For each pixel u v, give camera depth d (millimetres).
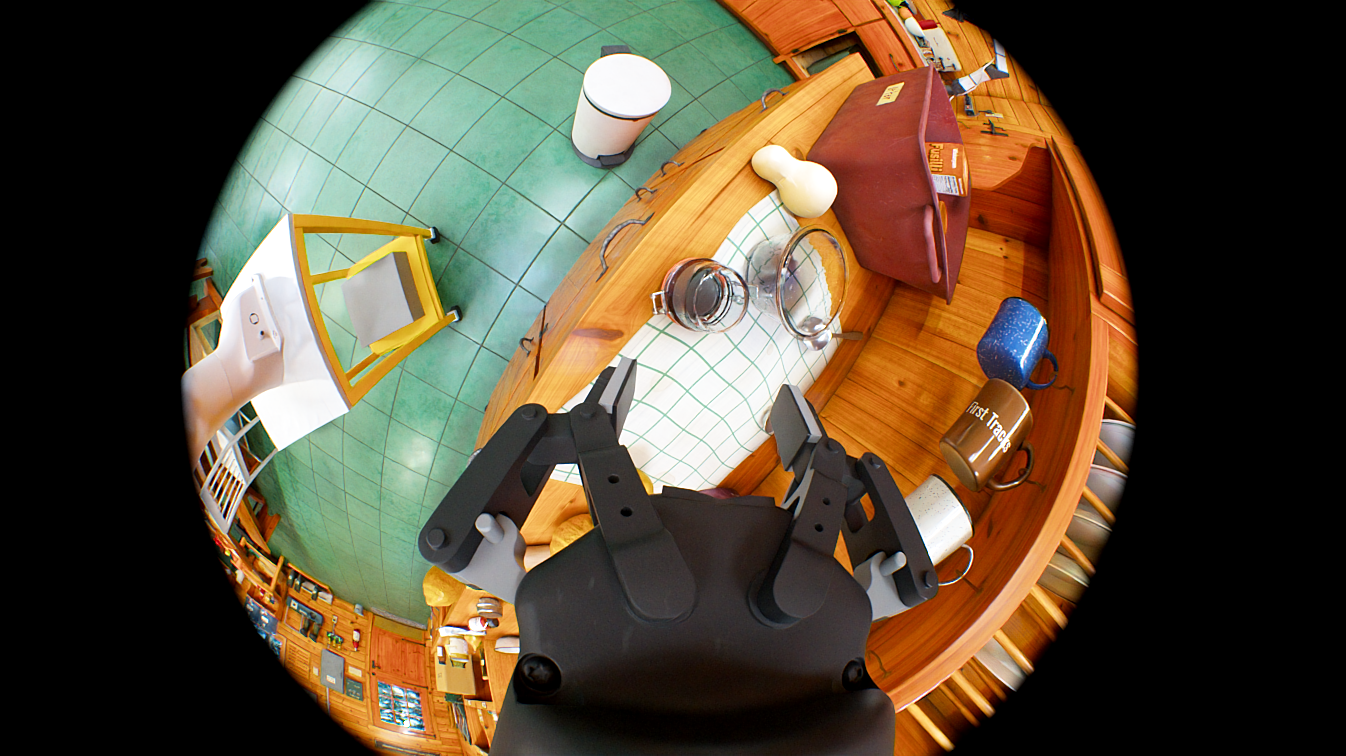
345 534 890
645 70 424
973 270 306
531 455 81
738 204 269
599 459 62
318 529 724
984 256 277
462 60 343
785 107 219
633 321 287
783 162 214
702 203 255
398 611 1423
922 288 284
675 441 387
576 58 550
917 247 230
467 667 518
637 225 403
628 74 420
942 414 313
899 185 174
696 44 628
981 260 285
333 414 229
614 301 270
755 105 429
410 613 1509
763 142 239
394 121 365
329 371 211
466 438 1126
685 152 634
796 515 54
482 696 484
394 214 593
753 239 295
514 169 745
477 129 588
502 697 339
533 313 1038
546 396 284
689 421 380
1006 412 101
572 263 1014
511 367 780
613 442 74
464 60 348
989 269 266
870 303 456
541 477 80
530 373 427
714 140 432
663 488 65
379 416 867
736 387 387
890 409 406
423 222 677
